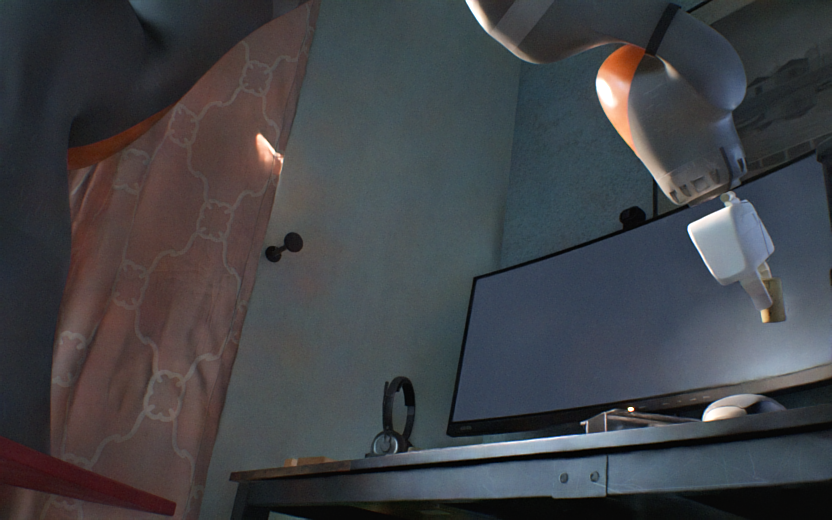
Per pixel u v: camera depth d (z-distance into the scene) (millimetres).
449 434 1473
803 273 1002
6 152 530
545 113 2115
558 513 1082
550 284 1454
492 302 1566
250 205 1424
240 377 1439
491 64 2234
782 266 1039
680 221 1253
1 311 502
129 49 642
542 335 1405
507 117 2211
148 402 1209
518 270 1551
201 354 1281
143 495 563
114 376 1200
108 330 1210
